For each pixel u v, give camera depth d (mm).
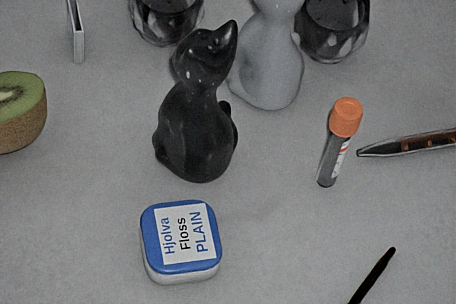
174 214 653
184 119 650
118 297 644
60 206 671
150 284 650
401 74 752
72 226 665
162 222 649
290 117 724
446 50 768
